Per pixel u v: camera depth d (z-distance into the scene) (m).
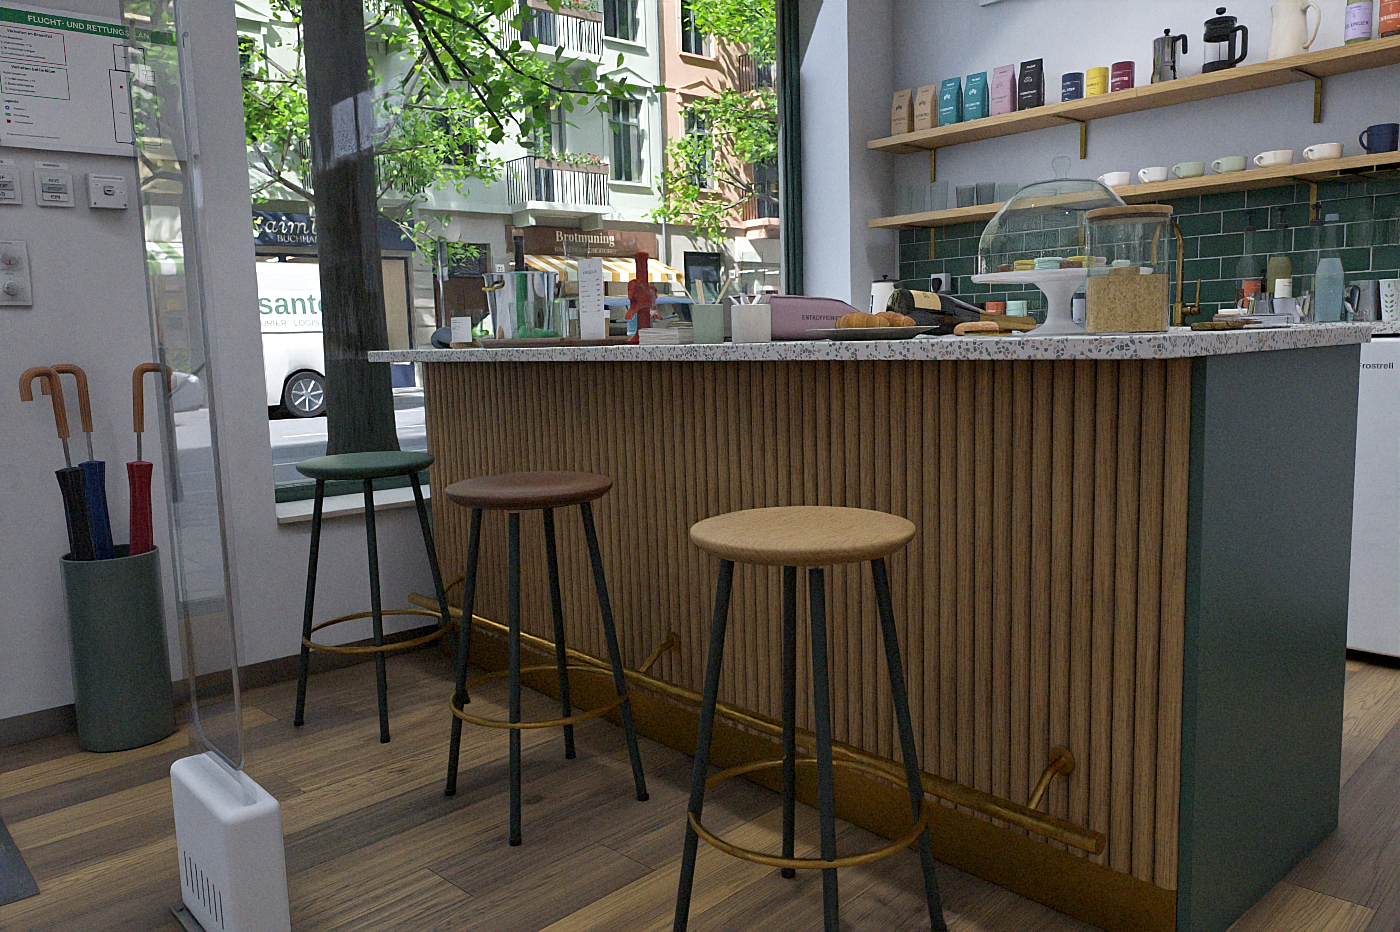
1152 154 3.762
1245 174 3.311
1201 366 1.443
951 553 1.776
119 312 2.648
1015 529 1.677
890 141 4.311
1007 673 1.721
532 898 1.787
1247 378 1.531
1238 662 1.586
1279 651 1.694
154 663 2.539
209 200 2.768
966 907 1.720
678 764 2.329
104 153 2.585
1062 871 1.687
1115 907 1.624
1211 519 1.484
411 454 2.681
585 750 2.424
